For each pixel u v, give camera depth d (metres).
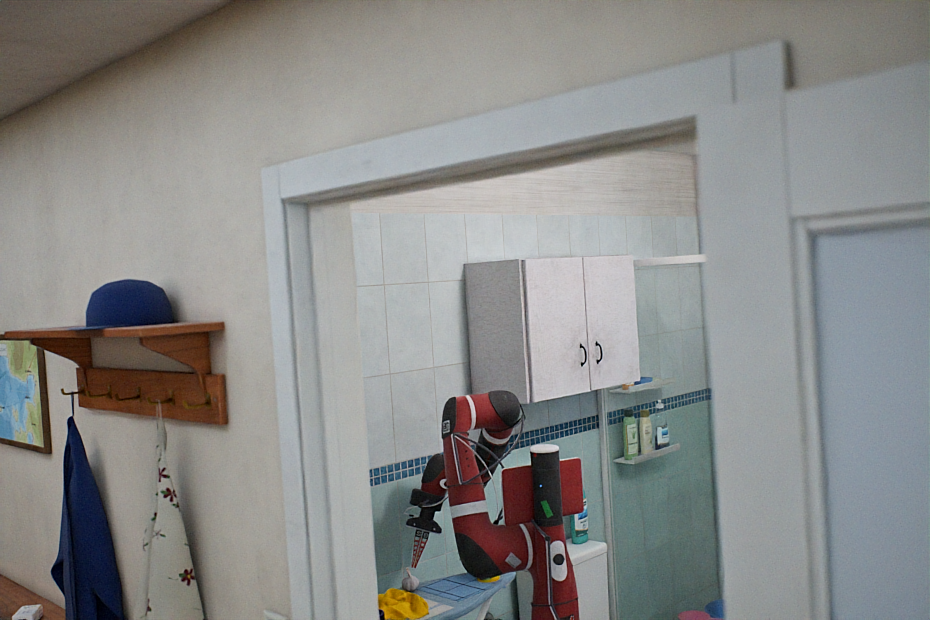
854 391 0.915
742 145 0.980
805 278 0.936
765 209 0.963
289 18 1.724
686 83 1.120
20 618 2.582
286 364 1.784
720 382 1.023
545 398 3.182
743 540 1.012
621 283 3.513
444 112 1.442
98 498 2.452
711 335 1.028
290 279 1.775
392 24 1.517
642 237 4.125
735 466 1.014
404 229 3.131
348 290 1.866
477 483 2.589
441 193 3.257
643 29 1.173
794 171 0.933
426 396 3.181
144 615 2.057
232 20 1.866
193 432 2.095
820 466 0.941
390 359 3.072
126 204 2.266
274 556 1.882
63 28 1.962
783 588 0.976
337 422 1.838
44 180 2.634
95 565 2.403
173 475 2.179
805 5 1.021
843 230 0.913
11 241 2.858
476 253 3.374
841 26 0.994
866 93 0.868
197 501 2.102
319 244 1.804
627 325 3.534
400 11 1.501
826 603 0.944
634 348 3.562
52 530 2.766
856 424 0.916
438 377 3.224
